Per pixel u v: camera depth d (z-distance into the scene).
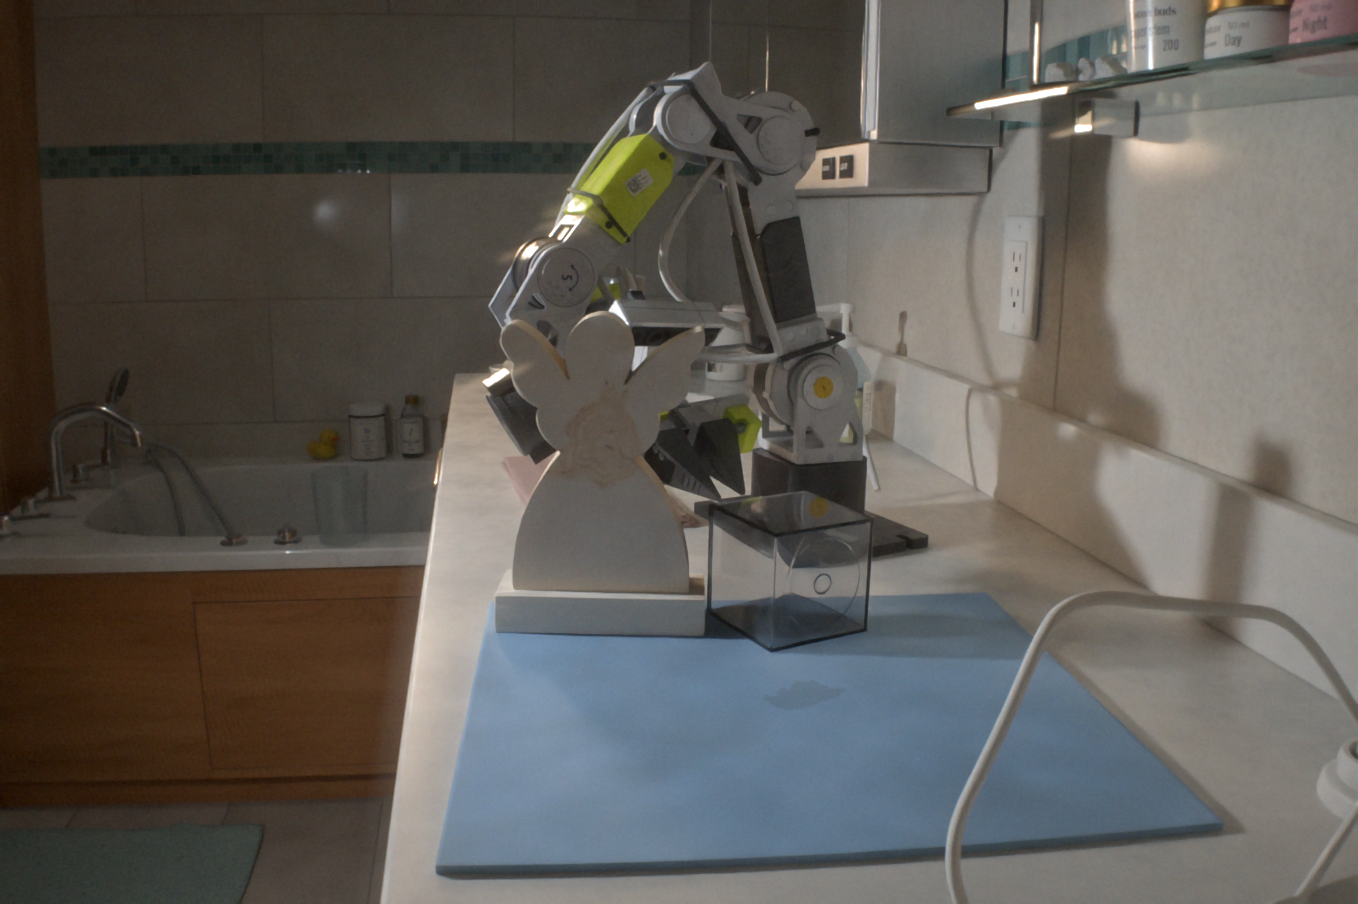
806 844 0.459
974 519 0.980
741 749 0.544
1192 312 0.768
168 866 1.807
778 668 0.644
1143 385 0.834
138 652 1.921
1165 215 0.796
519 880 0.436
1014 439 1.003
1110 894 0.425
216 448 2.631
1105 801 0.490
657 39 2.618
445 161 2.592
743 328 0.926
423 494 2.632
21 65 2.295
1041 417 0.952
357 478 2.598
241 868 1.811
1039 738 0.554
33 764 1.926
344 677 1.996
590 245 0.803
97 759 1.946
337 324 2.624
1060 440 0.919
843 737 0.557
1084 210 0.911
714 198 2.401
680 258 2.737
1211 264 0.744
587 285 0.796
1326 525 0.607
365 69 2.515
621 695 0.605
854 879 0.440
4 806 1.962
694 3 2.571
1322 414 0.638
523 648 0.667
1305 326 0.651
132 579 1.893
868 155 1.056
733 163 0.829
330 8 2.472
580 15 2.576
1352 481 0.614
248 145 2.503
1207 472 0.735
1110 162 0.867
